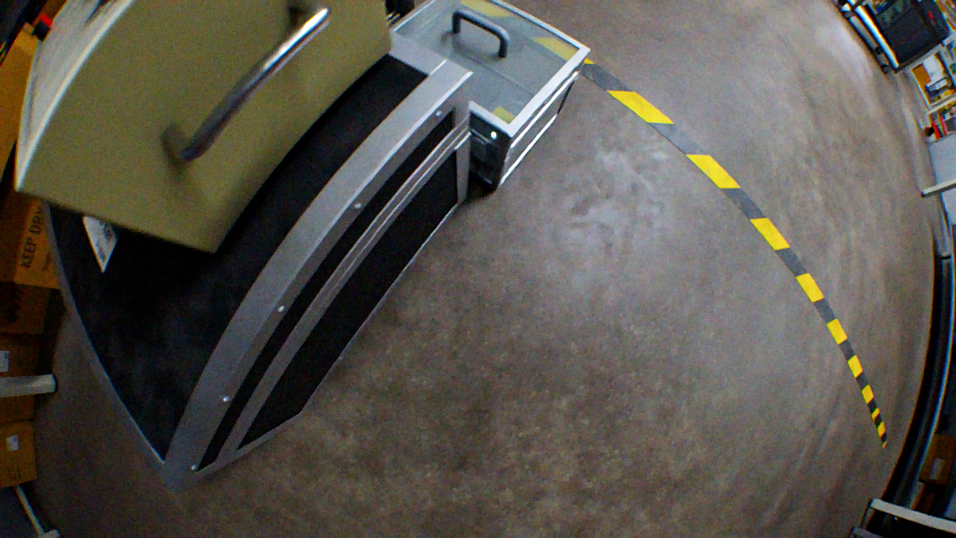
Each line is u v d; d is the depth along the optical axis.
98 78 0.051
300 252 0.197
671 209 0.521
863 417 0.491
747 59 0.600
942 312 0.584
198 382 0.181
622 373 0.482
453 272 0.490
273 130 0.165
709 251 0.516
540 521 0.446
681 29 0.591
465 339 0.479
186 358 0.183
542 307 0.490
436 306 0.483
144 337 0.182
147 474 0.401
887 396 0.505
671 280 0.505
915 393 0.517
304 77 0.157
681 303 0.501
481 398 0.469
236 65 0.112
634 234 0.511
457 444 0.458
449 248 0.494
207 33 0.085
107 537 0.332
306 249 0.197
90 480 0.363
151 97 0.081
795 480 0.464
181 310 0.187
